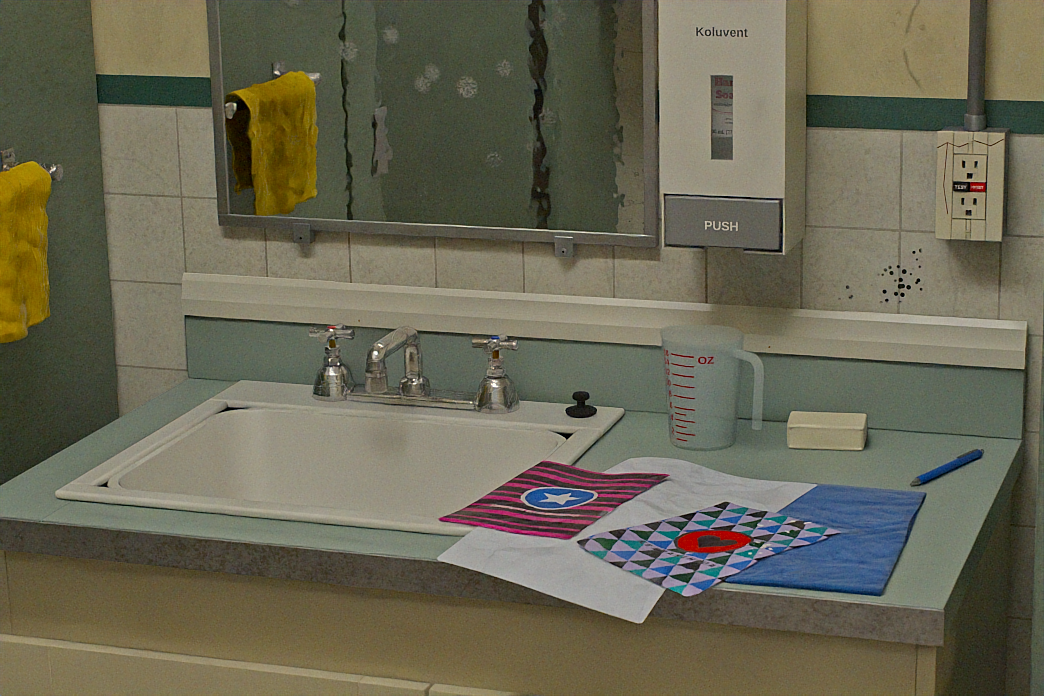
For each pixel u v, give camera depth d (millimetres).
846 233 2580
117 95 2830
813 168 2574
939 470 2434
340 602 2323
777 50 2442
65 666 2426
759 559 2183
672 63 2482
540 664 2268
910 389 2579
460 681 2301
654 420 2656
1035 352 2544
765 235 2494
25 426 2714
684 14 2465
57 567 2423
